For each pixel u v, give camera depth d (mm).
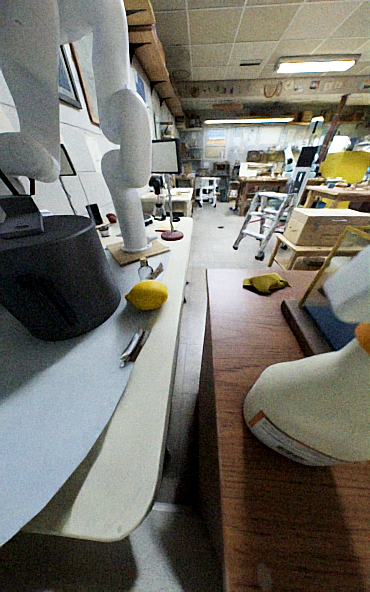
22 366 272
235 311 310
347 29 1894
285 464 150
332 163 3825
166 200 1649
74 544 231
